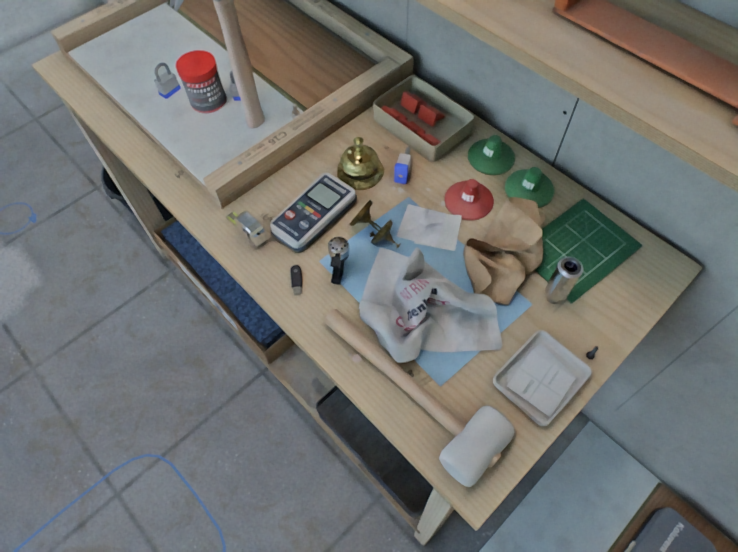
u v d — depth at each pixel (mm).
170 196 1043
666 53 656
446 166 1069
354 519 1479
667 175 904
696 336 1080
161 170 1076
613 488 1505
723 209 866
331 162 1080
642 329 887
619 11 701
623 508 1479
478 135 1110
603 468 1532
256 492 1518
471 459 733
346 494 1511
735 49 674
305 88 1147
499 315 903
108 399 1660
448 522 1471
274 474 1541
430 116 1105
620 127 914
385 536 1456
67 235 1972
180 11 1297
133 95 1156
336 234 992
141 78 1183
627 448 1547
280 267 958
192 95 1086
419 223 999
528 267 928
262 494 1515
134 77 1185
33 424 1625
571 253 959
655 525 1380
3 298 1844
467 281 937
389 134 1115
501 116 1108
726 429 1183
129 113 1133
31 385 1687
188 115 1123
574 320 897
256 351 1555
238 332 1586
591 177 1029
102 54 1226
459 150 1090
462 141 1102
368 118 1139
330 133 1115
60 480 1543
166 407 1644
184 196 1042
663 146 615
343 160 1025
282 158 1056
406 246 975
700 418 1226
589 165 1015
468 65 1089
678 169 882
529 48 681
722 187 844
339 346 881
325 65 1182
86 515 1497
